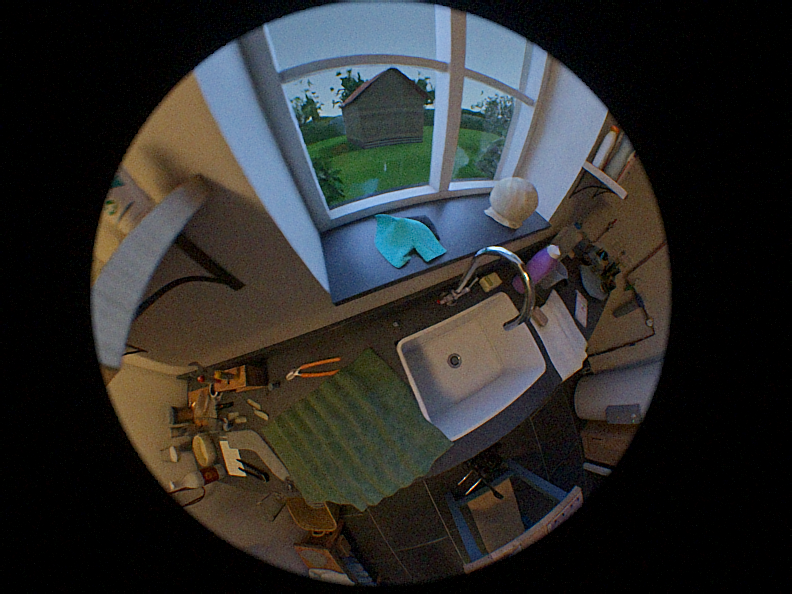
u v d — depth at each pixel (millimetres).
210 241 141
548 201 402
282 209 206
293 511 456
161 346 210
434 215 475
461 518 346
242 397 453
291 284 289
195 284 171
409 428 375
